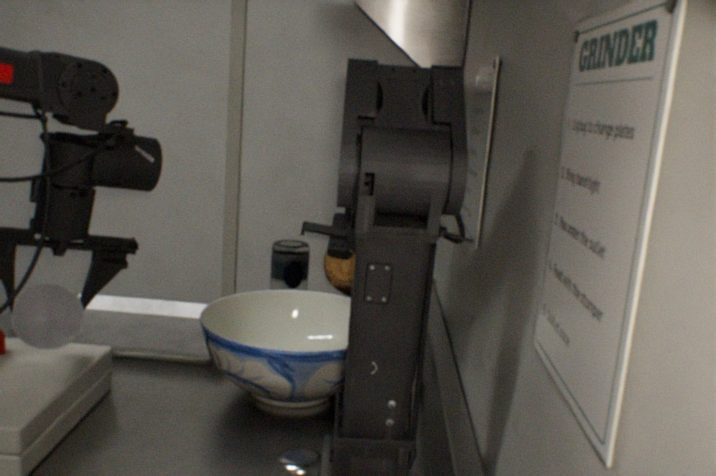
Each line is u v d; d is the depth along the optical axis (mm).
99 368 866
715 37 238
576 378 342
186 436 805
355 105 467
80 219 727
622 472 289
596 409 309
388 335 502
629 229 287
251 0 1206
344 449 543
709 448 219
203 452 773
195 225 1291
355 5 1200
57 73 678
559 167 408
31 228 729
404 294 486
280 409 892
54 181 703
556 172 414
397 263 476
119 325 1151
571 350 354
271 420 860
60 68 678
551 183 449
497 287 611
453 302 924
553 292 399
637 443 276
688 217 247
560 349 375
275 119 1245
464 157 446
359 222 456
